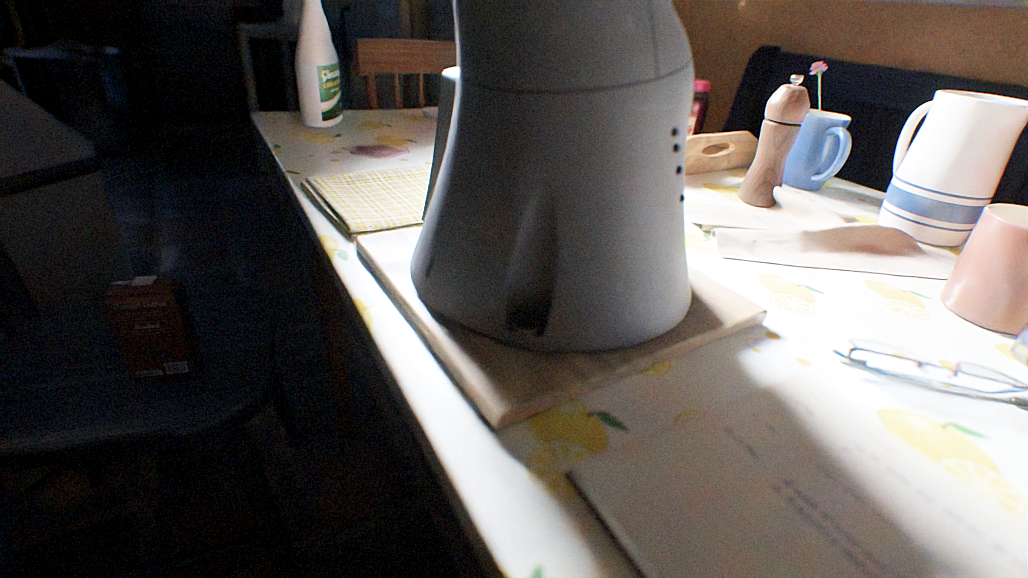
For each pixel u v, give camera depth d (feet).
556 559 0.767
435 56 4.011
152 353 2.356
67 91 8.682
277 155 2.355
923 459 0.973
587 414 1.045
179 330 2.347
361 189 1.984
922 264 1.878
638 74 0.989
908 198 2.080
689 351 1.258
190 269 6.181
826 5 4.177
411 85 7.564
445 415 1.006
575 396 1.073
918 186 2.043
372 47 3.647
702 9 5.168
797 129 2.155
